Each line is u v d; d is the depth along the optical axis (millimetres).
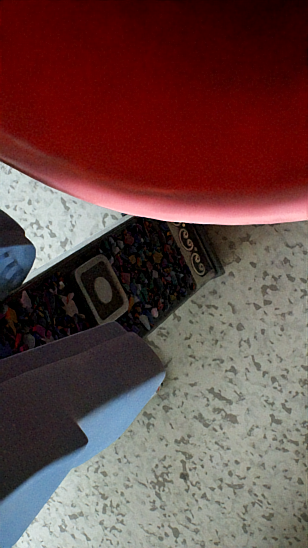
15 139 91
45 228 215
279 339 193
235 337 198
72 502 244
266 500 210
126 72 108
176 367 209
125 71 108
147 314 160
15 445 81
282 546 212
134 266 162
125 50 112
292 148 86
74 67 105
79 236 210
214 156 88
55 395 93
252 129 94
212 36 124
